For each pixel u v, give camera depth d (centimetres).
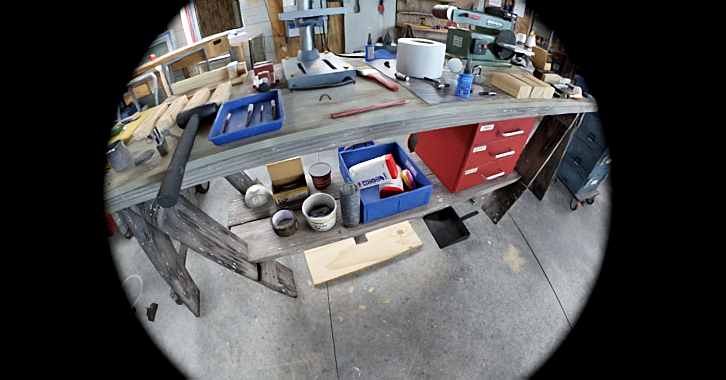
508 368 68.5
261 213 94.3
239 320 88.9
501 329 82.2
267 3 189.8
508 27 77.1
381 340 84.7
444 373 72.1
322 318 92.1
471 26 234.5
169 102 61.8
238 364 74.0
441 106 48.5
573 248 106.9
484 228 124.0
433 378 71.1
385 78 62.6
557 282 93.5
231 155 38.8
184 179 38.4
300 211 95.0
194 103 51.5
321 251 115.3
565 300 85.1
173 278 65.0
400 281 104.4
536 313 84.1
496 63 85.3
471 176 93.6
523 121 79.8
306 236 86.1
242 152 39.3
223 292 98.3
